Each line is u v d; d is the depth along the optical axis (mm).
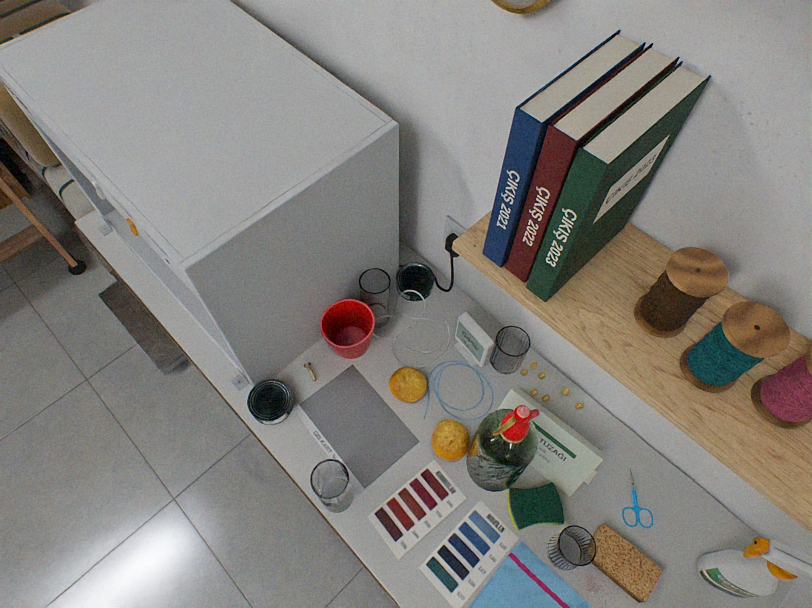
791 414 580
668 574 939
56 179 2011
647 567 918
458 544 962
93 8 1028
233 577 1749
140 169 823
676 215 686
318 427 1069
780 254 617
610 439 1055
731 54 528
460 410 1085
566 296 683
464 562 947
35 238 2095
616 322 664
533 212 593
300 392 1108
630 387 633
